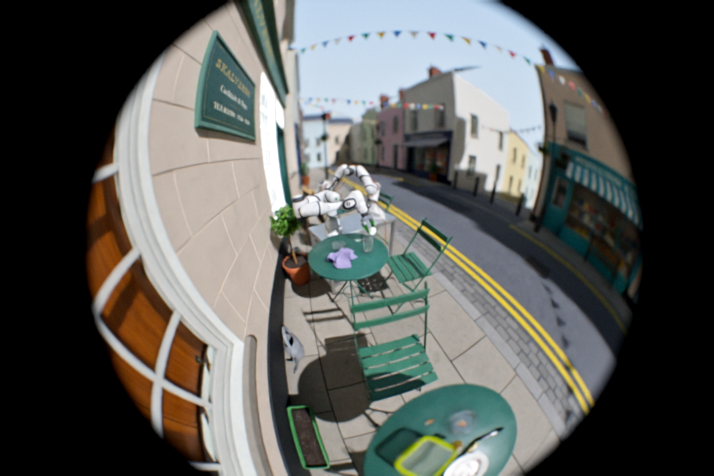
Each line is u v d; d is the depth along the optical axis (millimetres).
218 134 526
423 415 317
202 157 433
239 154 867
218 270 582
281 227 1401
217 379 330
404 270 1406
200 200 466
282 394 701
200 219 470
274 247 1748
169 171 235
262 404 457
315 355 1129
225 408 252
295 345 1037
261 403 455
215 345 438
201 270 445
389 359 746
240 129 781
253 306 884
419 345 805
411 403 367
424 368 676
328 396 831
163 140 150
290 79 3898
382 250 1205
